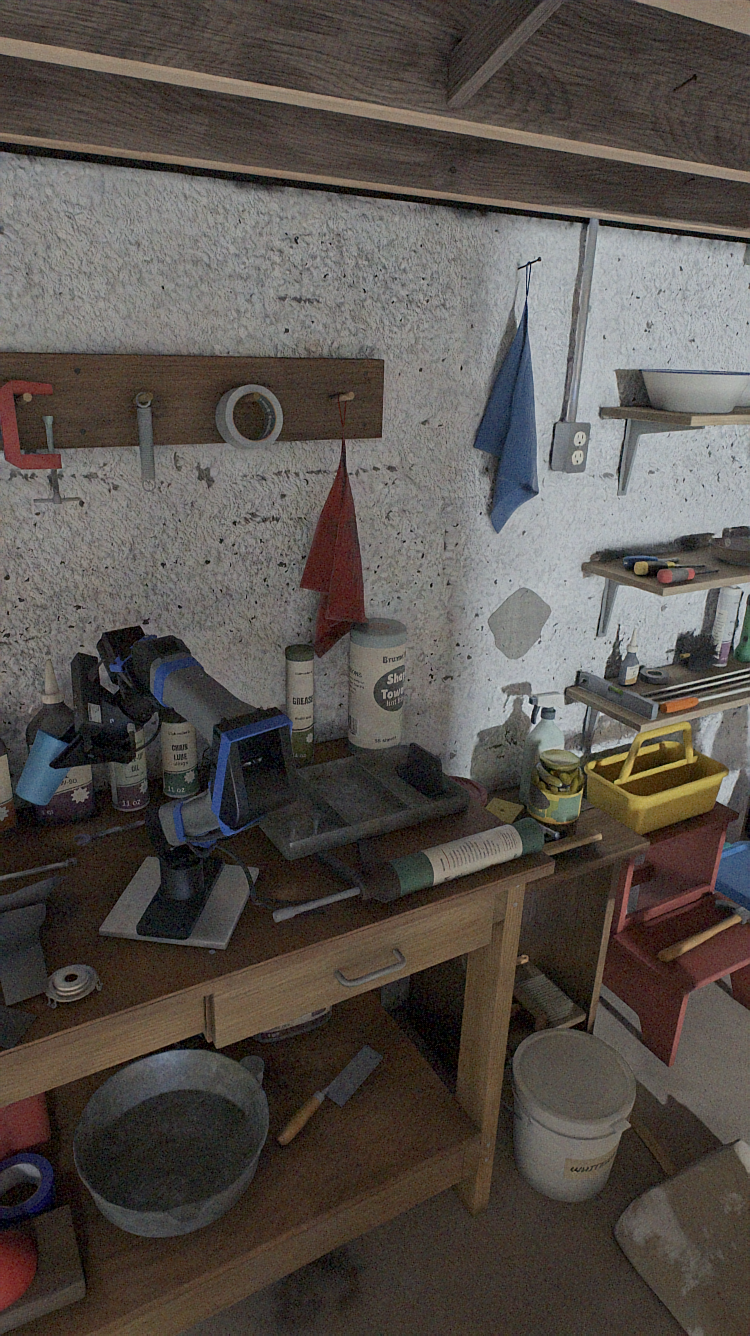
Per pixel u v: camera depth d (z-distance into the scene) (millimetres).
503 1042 1519
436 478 1702
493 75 949
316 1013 1789
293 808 1493
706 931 2098
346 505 1513
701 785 2112
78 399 1301
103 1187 1455
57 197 1218
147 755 1587
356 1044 1770
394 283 1519
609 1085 1692
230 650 1602
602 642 2114
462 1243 1625
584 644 2086
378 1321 1492
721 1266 1544
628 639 2160
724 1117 1909
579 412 1831
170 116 1163
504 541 1845
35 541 1361
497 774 2077
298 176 1284
